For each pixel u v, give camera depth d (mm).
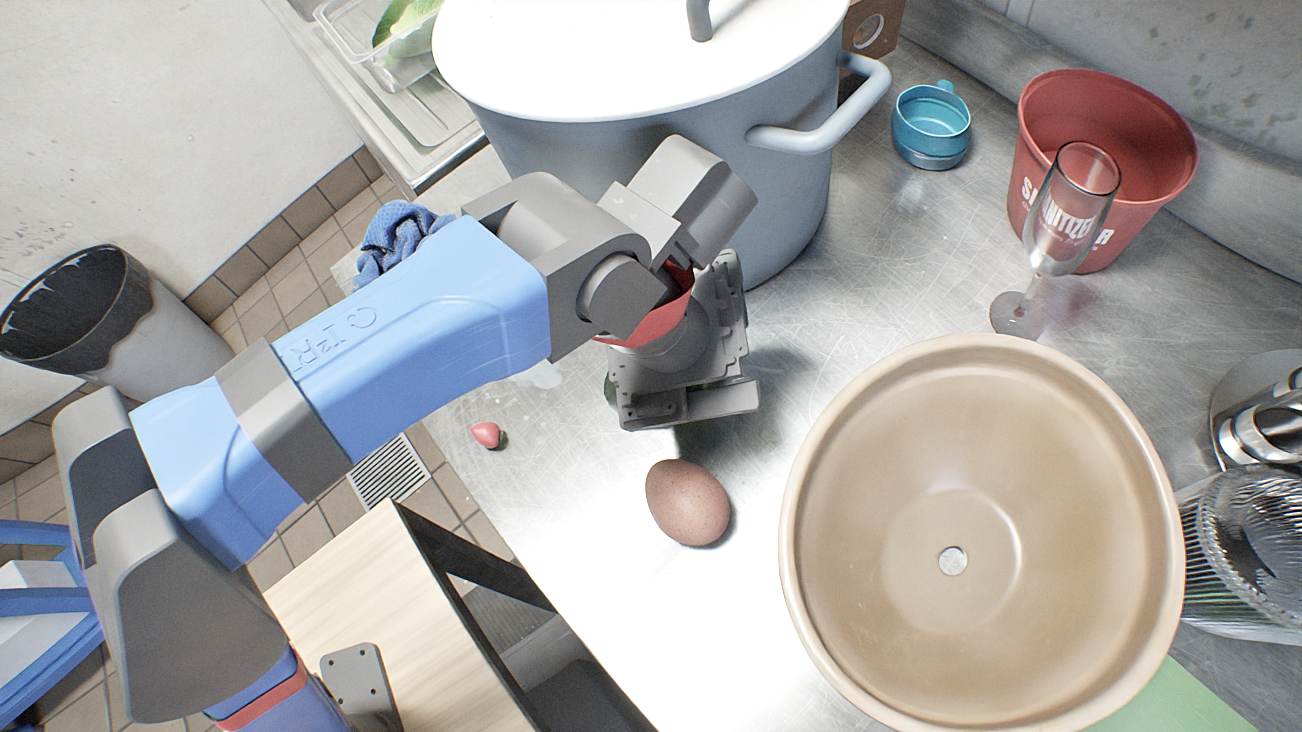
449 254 292
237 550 228
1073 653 383
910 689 398
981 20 666
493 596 1437
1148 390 532
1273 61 485
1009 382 471
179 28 1389
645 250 331
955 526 507
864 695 358
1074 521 451
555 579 551
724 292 478
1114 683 332
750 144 464
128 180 1524
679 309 398
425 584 598
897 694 387
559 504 582
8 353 1373
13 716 1351
